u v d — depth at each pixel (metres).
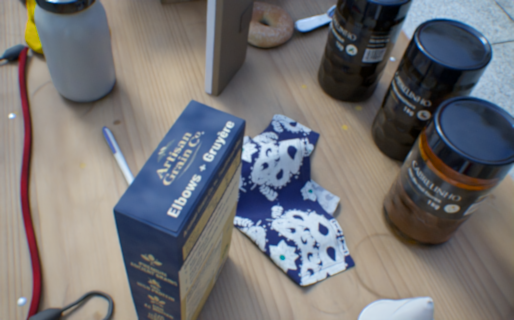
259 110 0.641
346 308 0.494
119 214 0.297
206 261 0.393
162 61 0.676
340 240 0.528
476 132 0.440
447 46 0.508
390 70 0.713
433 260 0.536
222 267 0.506
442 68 0.493
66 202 0.532
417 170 0.474
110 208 0.533
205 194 0.314
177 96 0.640
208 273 0.424
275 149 0.536
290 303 0.491
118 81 0.646
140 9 0.737
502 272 0.536
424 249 0.543
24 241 0.501
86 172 0.558
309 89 0.673
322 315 0.487
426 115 0.542
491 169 0.422
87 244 0.506
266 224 0.525
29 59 0.653
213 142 0.333
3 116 0.593
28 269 0.484
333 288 0.505
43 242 0.503
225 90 0.656
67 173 0.554
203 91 0.650
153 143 0.591
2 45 0.663
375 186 0.587
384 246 0.540
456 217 0.485
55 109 0.607
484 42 0.520
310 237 0.520
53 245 0.502
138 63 0.669
